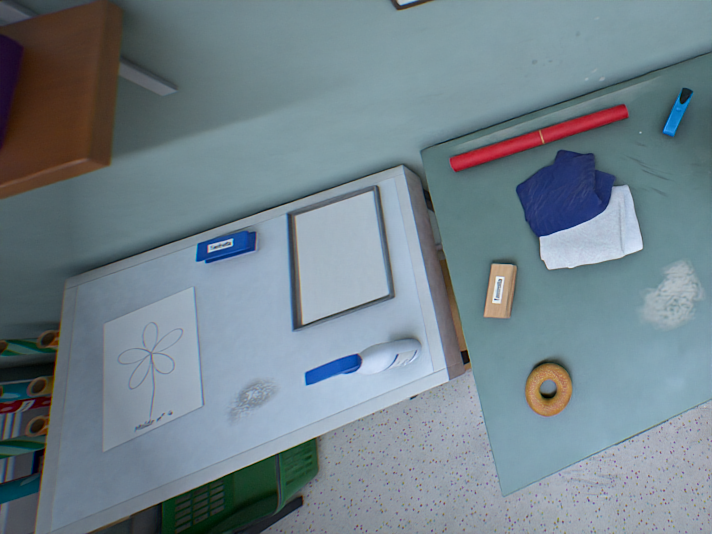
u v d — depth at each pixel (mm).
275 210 952
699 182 930
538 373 749
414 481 1482
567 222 847
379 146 920
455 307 1687
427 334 844
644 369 780
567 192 886
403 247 916
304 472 1421
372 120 827
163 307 868
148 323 855
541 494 1464
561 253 833
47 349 1052
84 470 757
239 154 769
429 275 908
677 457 1505
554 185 899
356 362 629
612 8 794
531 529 1426
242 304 871
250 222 941
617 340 801
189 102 621
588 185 860
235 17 530
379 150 935
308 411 792
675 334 804
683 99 950
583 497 1460
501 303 791
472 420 1556
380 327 851
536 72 891
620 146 967
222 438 775
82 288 886
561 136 949
